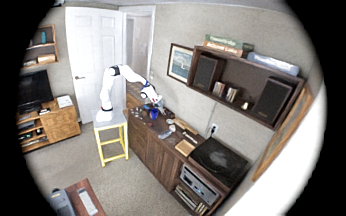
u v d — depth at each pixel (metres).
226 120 1.345
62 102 1.958
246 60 0.839
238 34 1.052
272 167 0.486
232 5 1.010
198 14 1.245
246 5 0.923
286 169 0.447
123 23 2.292
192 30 1.343
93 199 0.865
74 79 2.103
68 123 2.046
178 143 1.450
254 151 1.211
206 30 1.238
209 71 1.103
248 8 0.936
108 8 2.074
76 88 2.190
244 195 0.610
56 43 1.797
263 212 0.549
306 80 0.744
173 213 1.524
